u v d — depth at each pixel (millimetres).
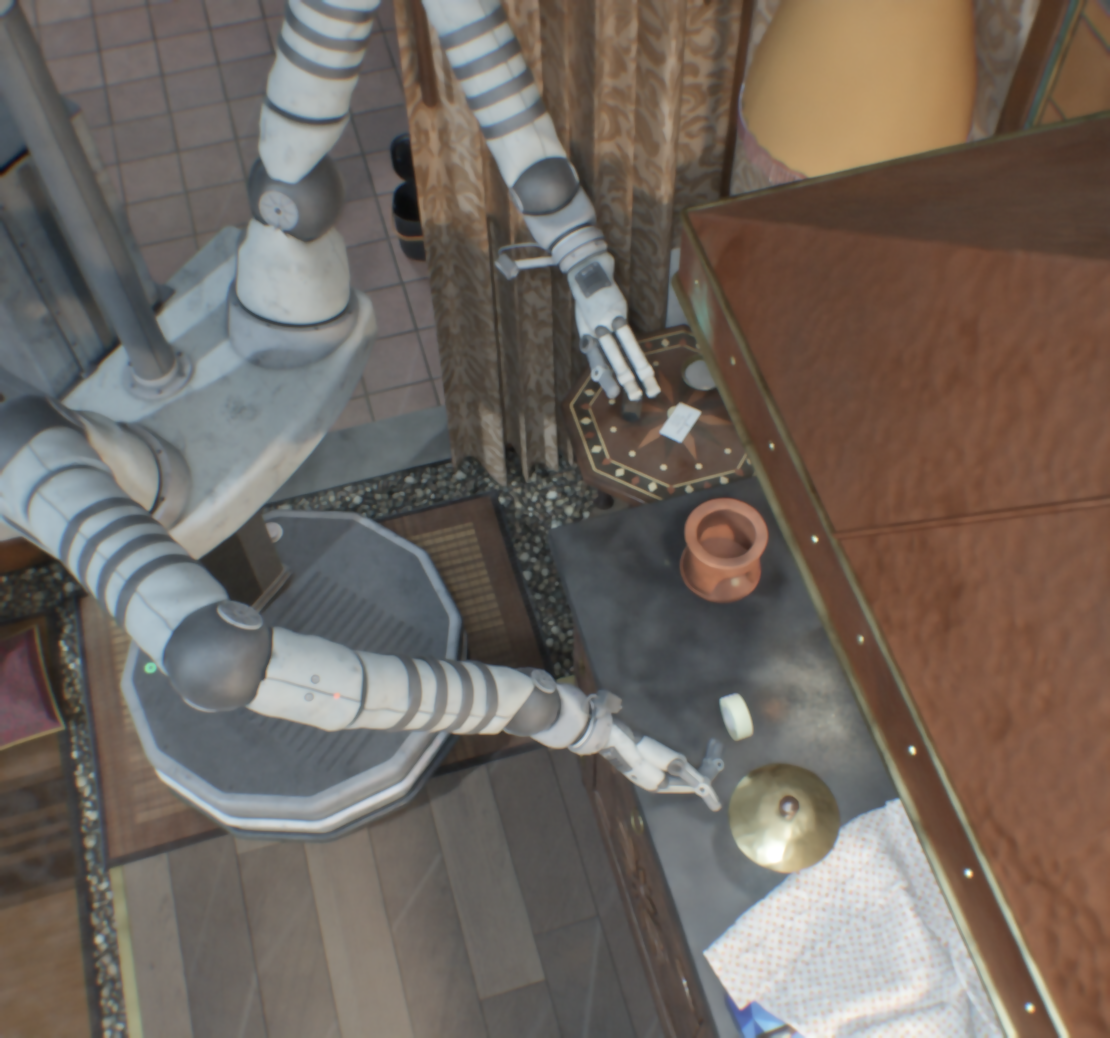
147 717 2340
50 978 2367
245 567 2341
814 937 1499
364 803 2342
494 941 2398
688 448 2268
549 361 2547
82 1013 2336
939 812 784
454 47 1415
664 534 1783
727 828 1574
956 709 752
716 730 1638
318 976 2370
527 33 1903
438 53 1957
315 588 2468
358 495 2897
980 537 737
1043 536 700
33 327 1615
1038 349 703
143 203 3350
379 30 3679
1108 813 665
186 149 3449
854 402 825
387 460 2940
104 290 1551
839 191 952
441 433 2976
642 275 2490
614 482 2234
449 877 2459
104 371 1730
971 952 775
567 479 2917
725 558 1653
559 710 1482
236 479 1642
